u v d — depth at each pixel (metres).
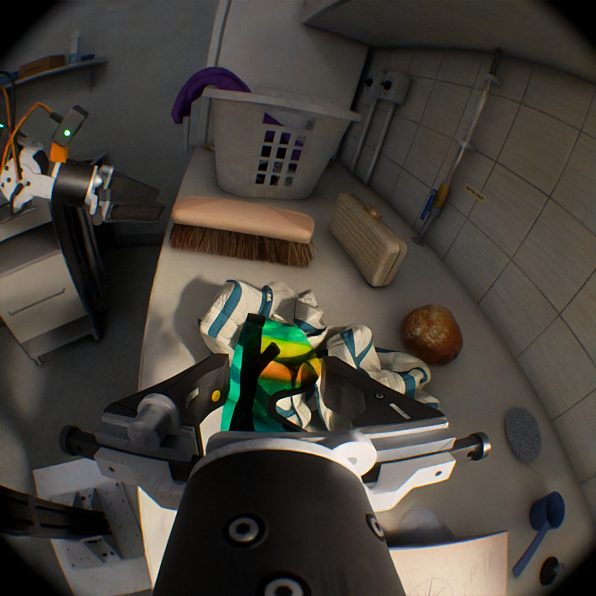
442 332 0.340
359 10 0.398
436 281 0.538
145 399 0.080
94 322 1.137
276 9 0.578
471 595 0.098
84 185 0.225
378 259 0.429
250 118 0.457
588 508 0.176
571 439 0.267
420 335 0.351
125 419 0.083
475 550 0.134
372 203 0.780
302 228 0.411
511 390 0.356
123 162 1.326
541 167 0.331
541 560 0.135
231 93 0.398
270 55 0.715
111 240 1.669
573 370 0.293
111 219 0.248
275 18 0.606
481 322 0.474
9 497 0.129
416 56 0.565
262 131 0.486
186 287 0.366
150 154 1.358
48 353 0.999
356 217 0.472
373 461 0.070
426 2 0.251
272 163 0.556
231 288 0.288
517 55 0.273
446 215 0.590
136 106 1.113
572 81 0.200
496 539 0.140
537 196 0.353
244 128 0.473
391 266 0.428
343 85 0.855
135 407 0.091
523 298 0.405
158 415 0.076
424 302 0.472
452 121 0.516
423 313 0.363
